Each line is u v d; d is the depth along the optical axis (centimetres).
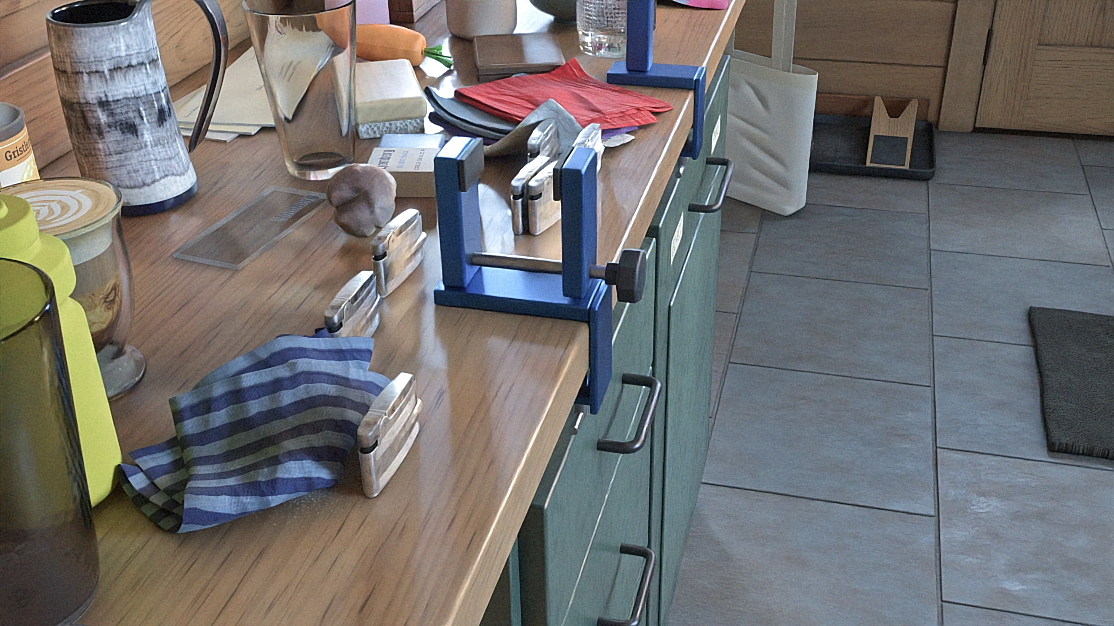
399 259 83.1
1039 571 187.0
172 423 69.9
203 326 79.6
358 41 123.8
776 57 282.8
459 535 60.9
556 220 92.5
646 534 131.6
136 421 70.2
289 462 62.9
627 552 113.6
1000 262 275.7
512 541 65.2
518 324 79.1
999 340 246.2
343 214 90.0
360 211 90.0
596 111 108.7
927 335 248.4
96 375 61.7
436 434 68.5
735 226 294.5
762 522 197.9
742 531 196.1
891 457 212.6
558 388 72.8
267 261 87.6
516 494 64.9
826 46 344.3
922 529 195.9
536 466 68.8
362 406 67.6
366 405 68.0
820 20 341.1
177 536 61.3
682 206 130.6
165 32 118.8
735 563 189.5
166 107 93.6
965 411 224.6
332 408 65.9
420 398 71.7
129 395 72.6
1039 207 300.6
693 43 130.9
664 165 104.3
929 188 311.8
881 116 334.6
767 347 245.3
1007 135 342.3
